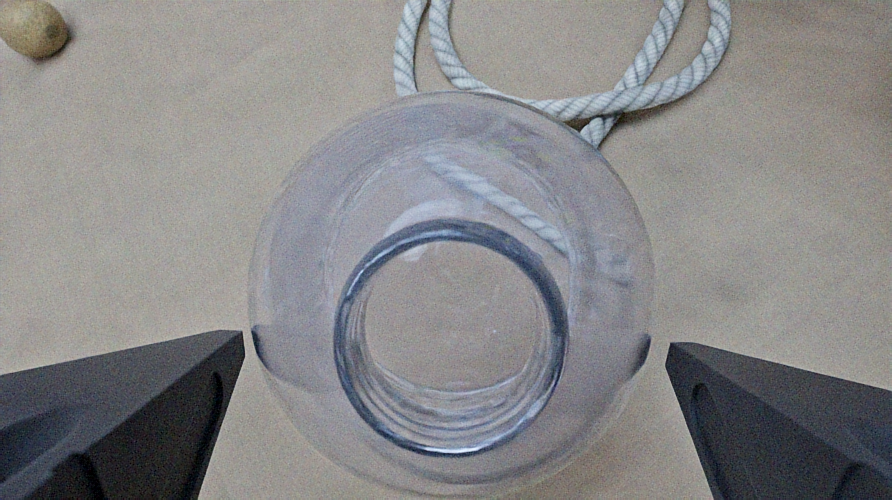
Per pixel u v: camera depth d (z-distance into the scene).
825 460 0.060
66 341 0.331
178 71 0.394
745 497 0.077
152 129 0.378
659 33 0.318
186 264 0.334
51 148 0.393
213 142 0.363
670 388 0.261
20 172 0.391
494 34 0.352
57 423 0.060
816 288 0.263
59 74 0.421
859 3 0.314
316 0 0.392
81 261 0.350
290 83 0.369
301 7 0.393
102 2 0.443
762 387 0.080
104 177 0.372
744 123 0.301
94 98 0.402
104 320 0.331
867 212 0.271
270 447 0.285
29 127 0.407
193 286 0.327
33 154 0.395
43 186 0.381
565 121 0.321
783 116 0.298
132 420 0.062
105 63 0.414
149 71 0.400
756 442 0.075
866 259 0.263
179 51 0.401
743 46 0.318
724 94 0.309
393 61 0.359
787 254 0.272
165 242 0.342
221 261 0.330
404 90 0.335
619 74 0.326
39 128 0.404
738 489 0.080
